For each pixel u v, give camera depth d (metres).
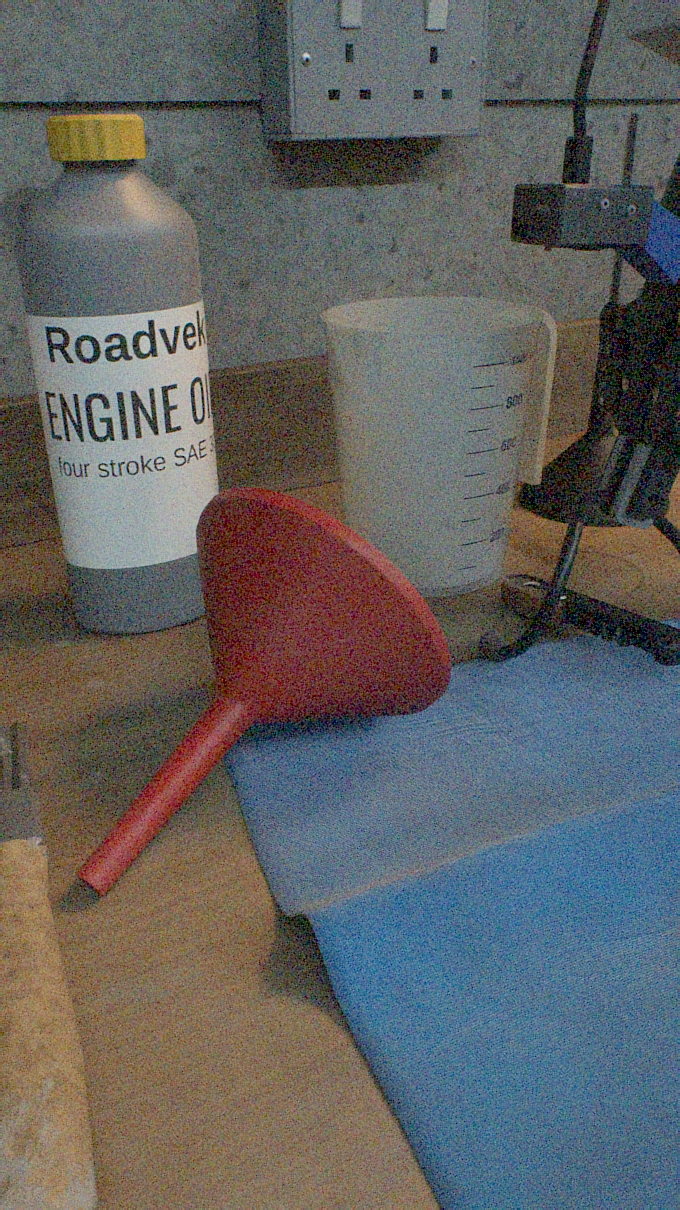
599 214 0.377
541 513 0.638
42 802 0.374
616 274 0.812
